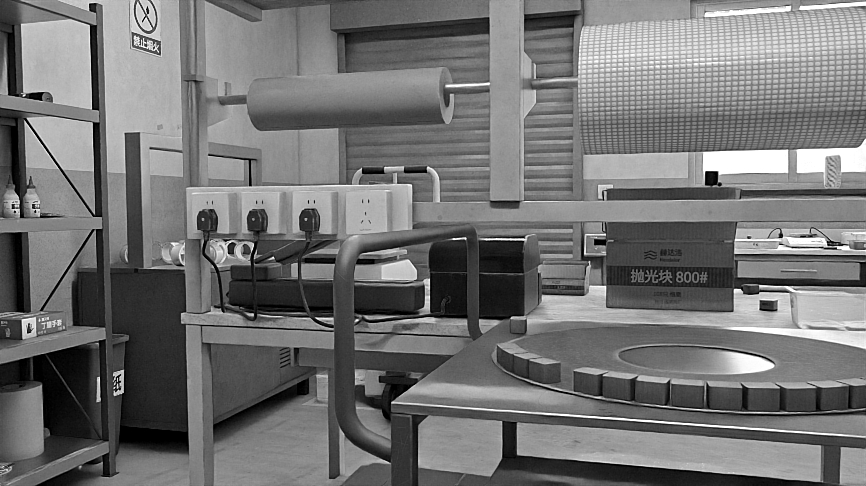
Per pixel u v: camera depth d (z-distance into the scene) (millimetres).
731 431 719
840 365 976
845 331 1255
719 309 1641
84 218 2774
